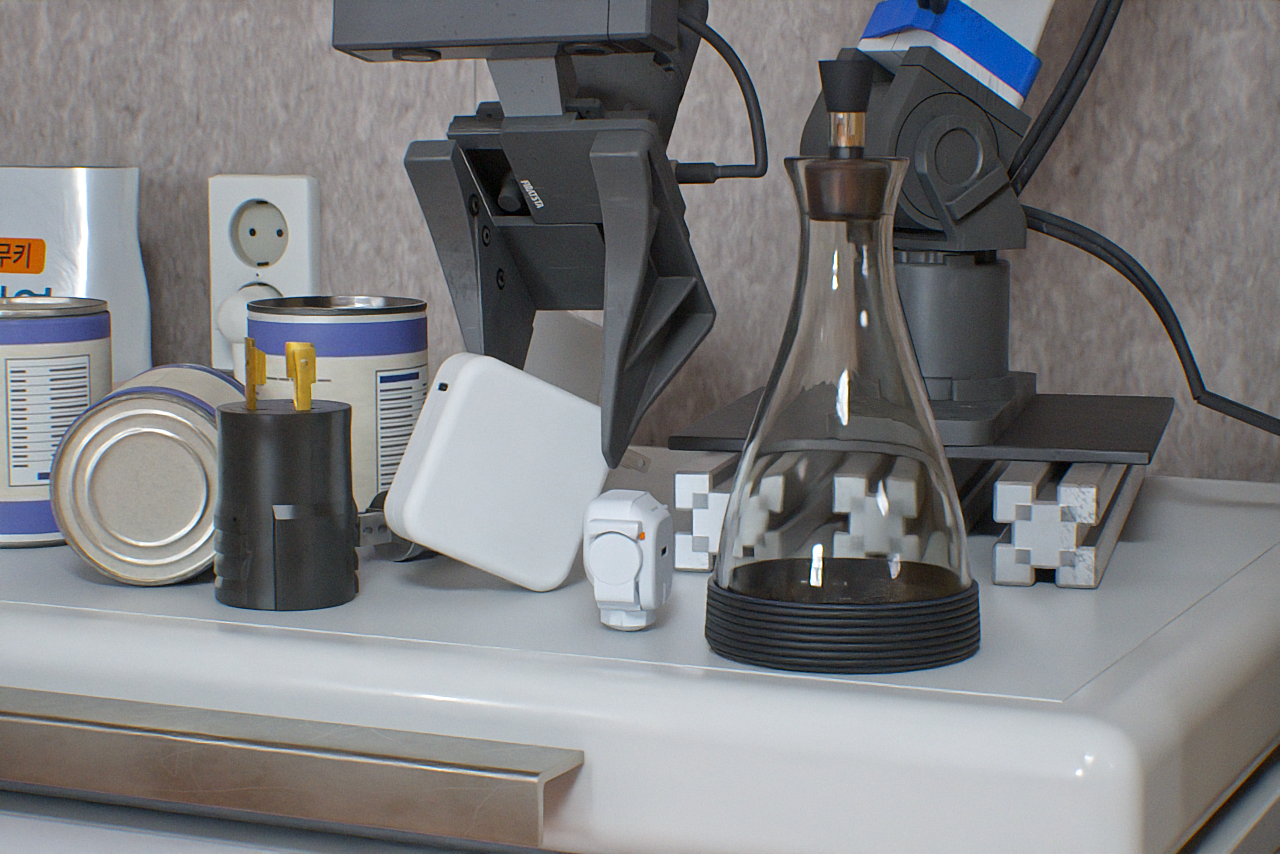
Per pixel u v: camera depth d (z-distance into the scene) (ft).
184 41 5.379
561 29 3.163
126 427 3.401
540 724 2.935
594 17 3.149
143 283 5.146
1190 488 4.269
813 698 2.837
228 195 5.332
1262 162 4.526
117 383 5.089
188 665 3.126
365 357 3.703
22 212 5.104
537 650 3.040
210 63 5.359
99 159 5.493
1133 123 4.609
